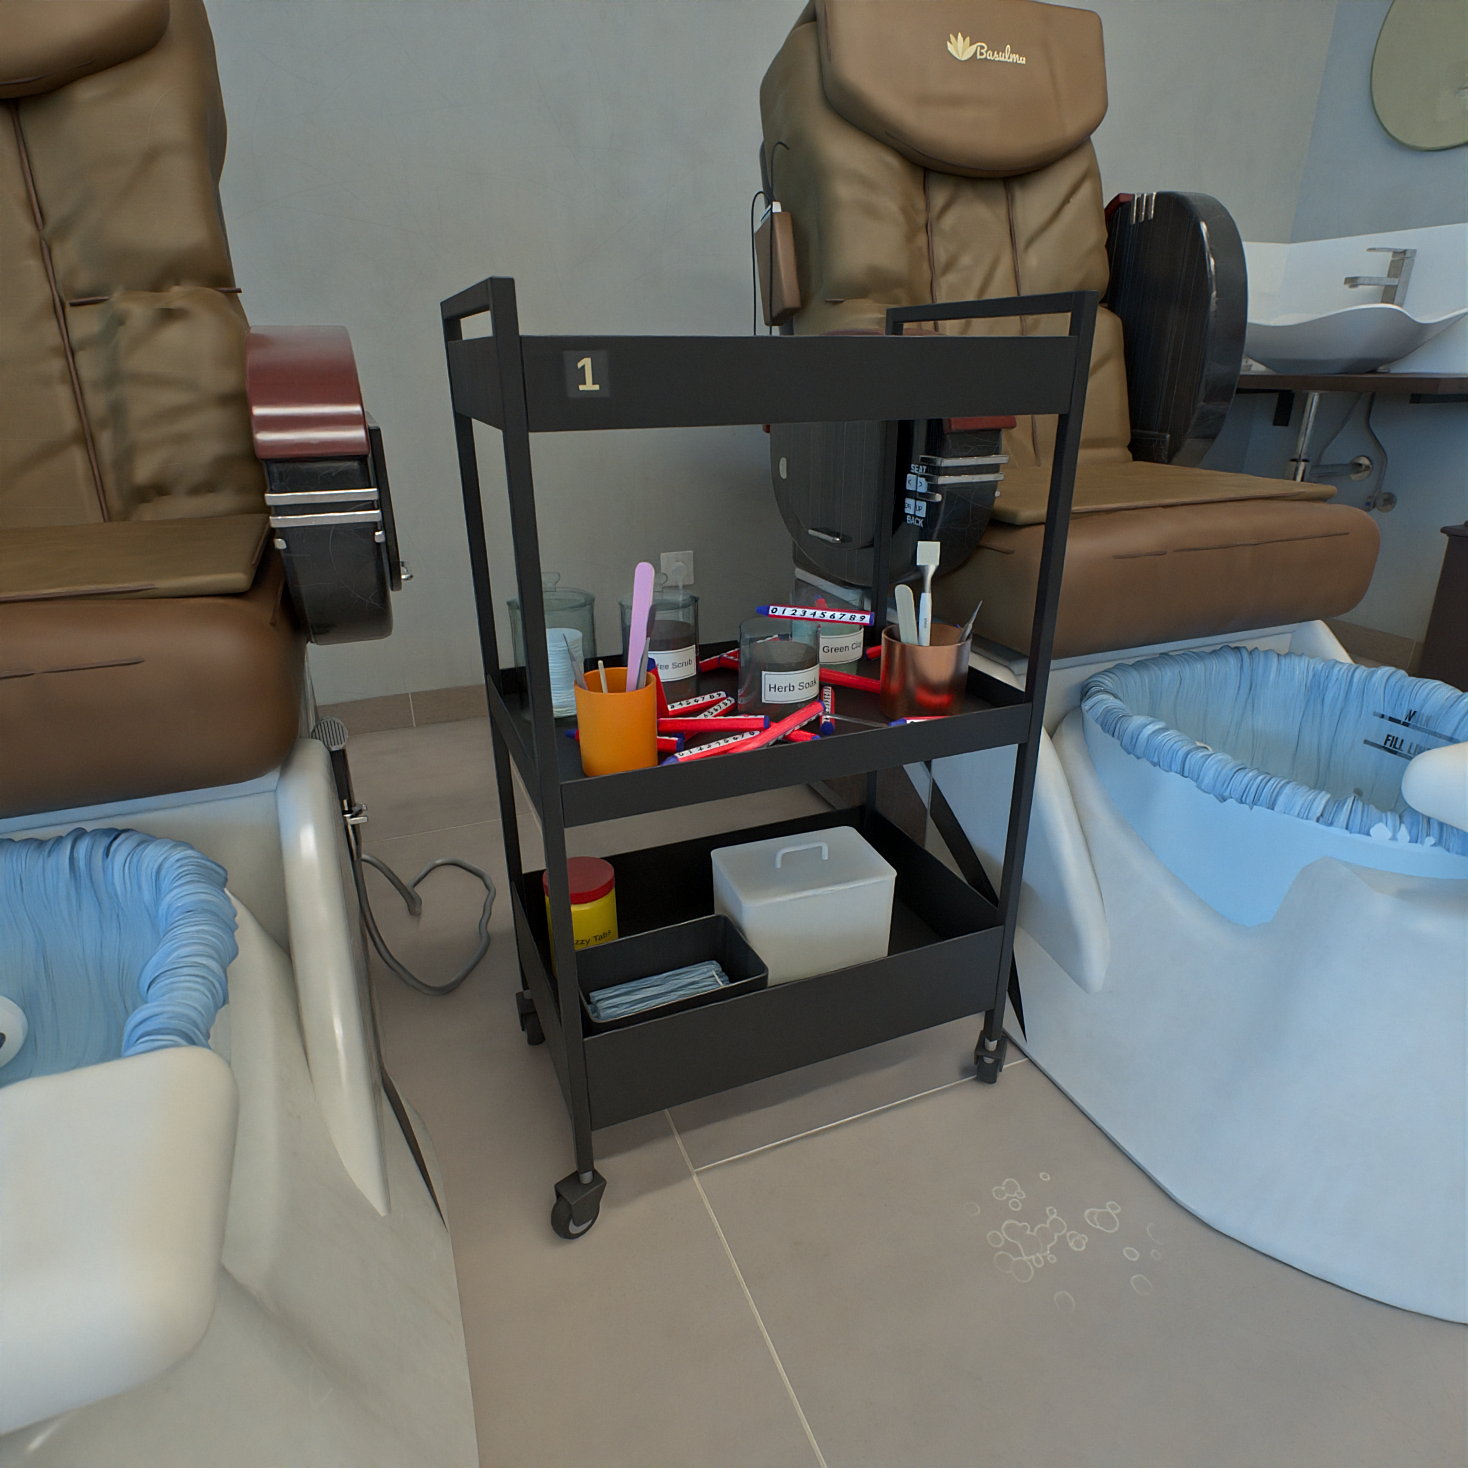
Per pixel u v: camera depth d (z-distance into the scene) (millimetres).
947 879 1114
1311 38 2441
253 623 790
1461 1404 763
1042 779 1107
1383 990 814
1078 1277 870
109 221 1071
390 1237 783
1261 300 2673
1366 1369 790
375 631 946
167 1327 317
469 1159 1002
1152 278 1575
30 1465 409
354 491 820
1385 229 2408
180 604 793
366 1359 657
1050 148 1499
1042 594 861
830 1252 896
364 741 2097
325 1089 792
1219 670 1309
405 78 1736
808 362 689
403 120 1758
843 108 1396
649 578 795
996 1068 1078
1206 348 1501
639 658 815
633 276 2013
